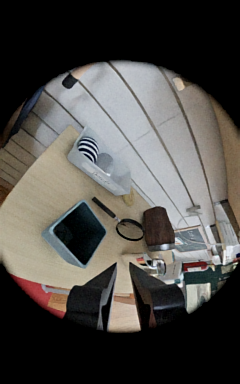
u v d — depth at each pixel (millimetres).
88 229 259
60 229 252
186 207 709
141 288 79
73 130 390
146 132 395
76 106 347
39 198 240
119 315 1136
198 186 561
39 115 372
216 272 2260
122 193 431
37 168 255
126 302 832
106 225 373
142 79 276
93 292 63
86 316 53
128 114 355
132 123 376
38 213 230
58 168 301
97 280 88
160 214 494
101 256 319
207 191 580
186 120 354
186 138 391
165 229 462
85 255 207
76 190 325
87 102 336
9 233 178
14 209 196
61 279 220
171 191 613
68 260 192
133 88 297
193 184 555
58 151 316
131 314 1267
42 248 214
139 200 621
